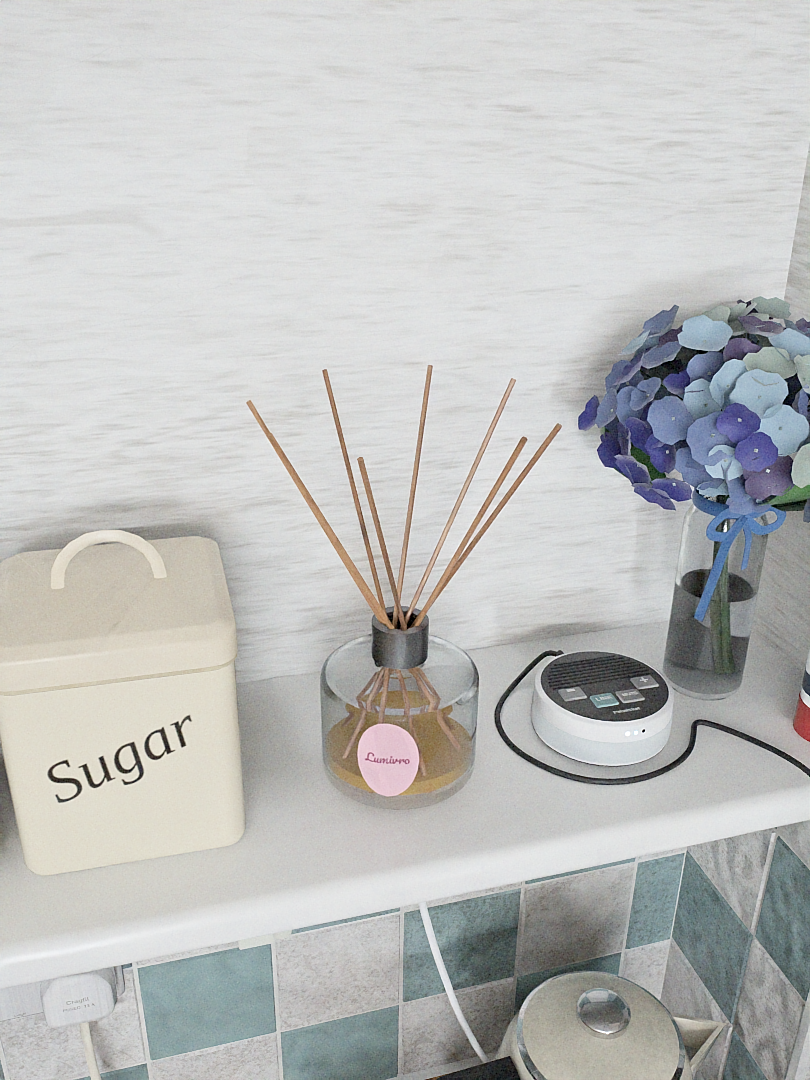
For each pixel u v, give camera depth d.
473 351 0.621
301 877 0.510
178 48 0.508
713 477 0.539
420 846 0.532
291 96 0.532
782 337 0.547
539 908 0.833
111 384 0.567
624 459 0.568
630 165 0.600
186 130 0.525
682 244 0.631
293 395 0.600
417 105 0.552
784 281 0.663
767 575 0.719
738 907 0.788
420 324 0.604
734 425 0.522
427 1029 0.856
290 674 0.680
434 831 0.542
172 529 0.613
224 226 0.550
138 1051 0.773
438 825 0.547
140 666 0.467
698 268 0.641
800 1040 0.724
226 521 0.621
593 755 0.588
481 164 0.575
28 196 0.516
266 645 0.665
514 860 0.530
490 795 0.570
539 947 0.853
